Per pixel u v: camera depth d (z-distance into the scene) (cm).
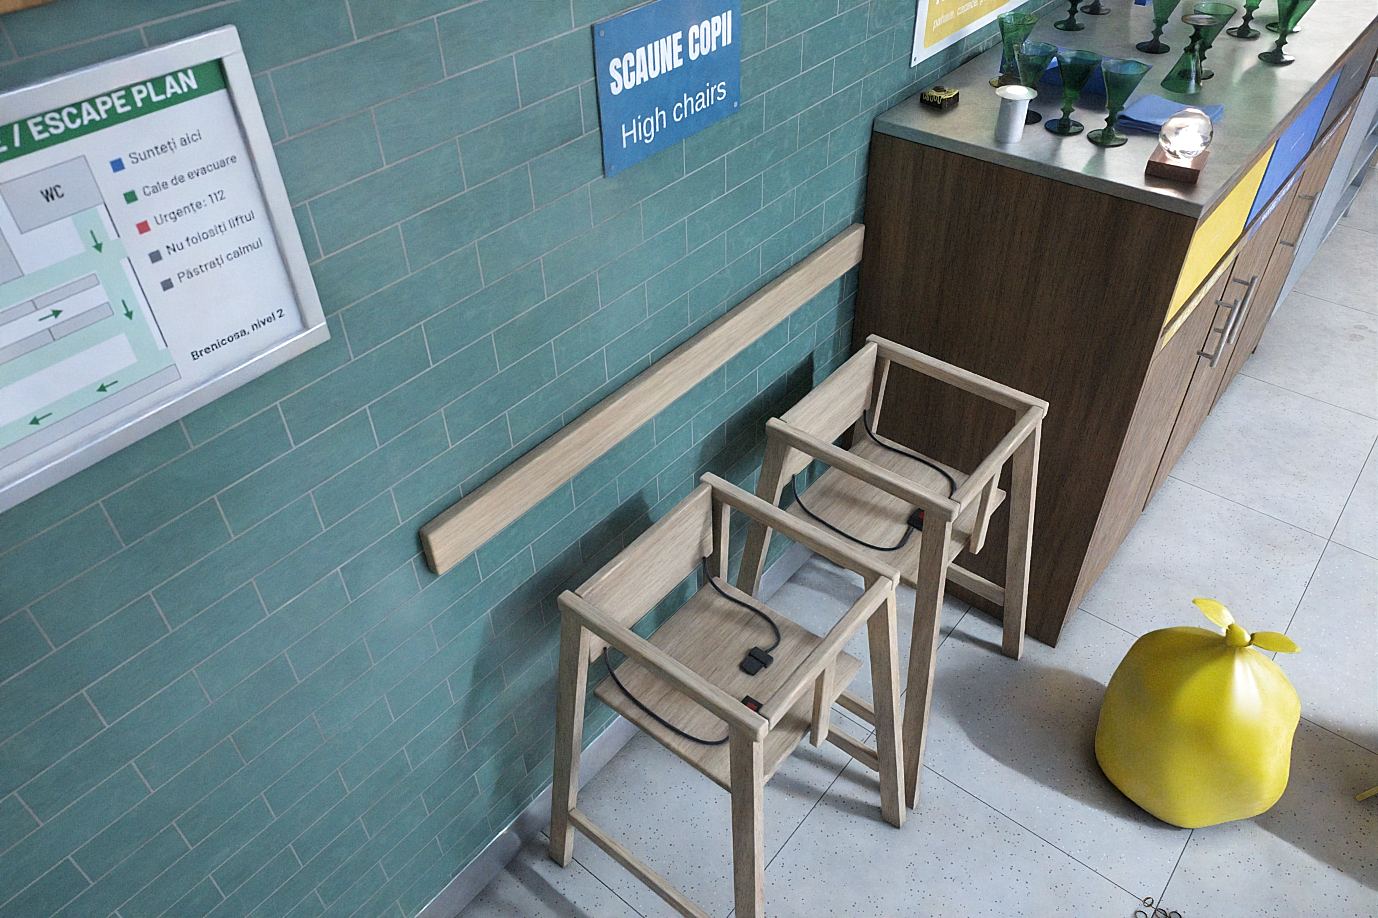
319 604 126.0
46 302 86.2
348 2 96.9
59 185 83.4
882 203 195.2
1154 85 195.0
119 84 83.1
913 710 184.7
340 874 152.0
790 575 246.2
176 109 88.2
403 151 108.7
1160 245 164.3
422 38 104.9
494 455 140.8
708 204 156.8
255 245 99.4
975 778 203.2
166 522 104.2
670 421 173.9
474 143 115.8
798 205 178.4
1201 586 240.7
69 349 89.3
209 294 97.6
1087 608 236.5
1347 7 227.8
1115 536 232.3
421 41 104.9
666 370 162.0
